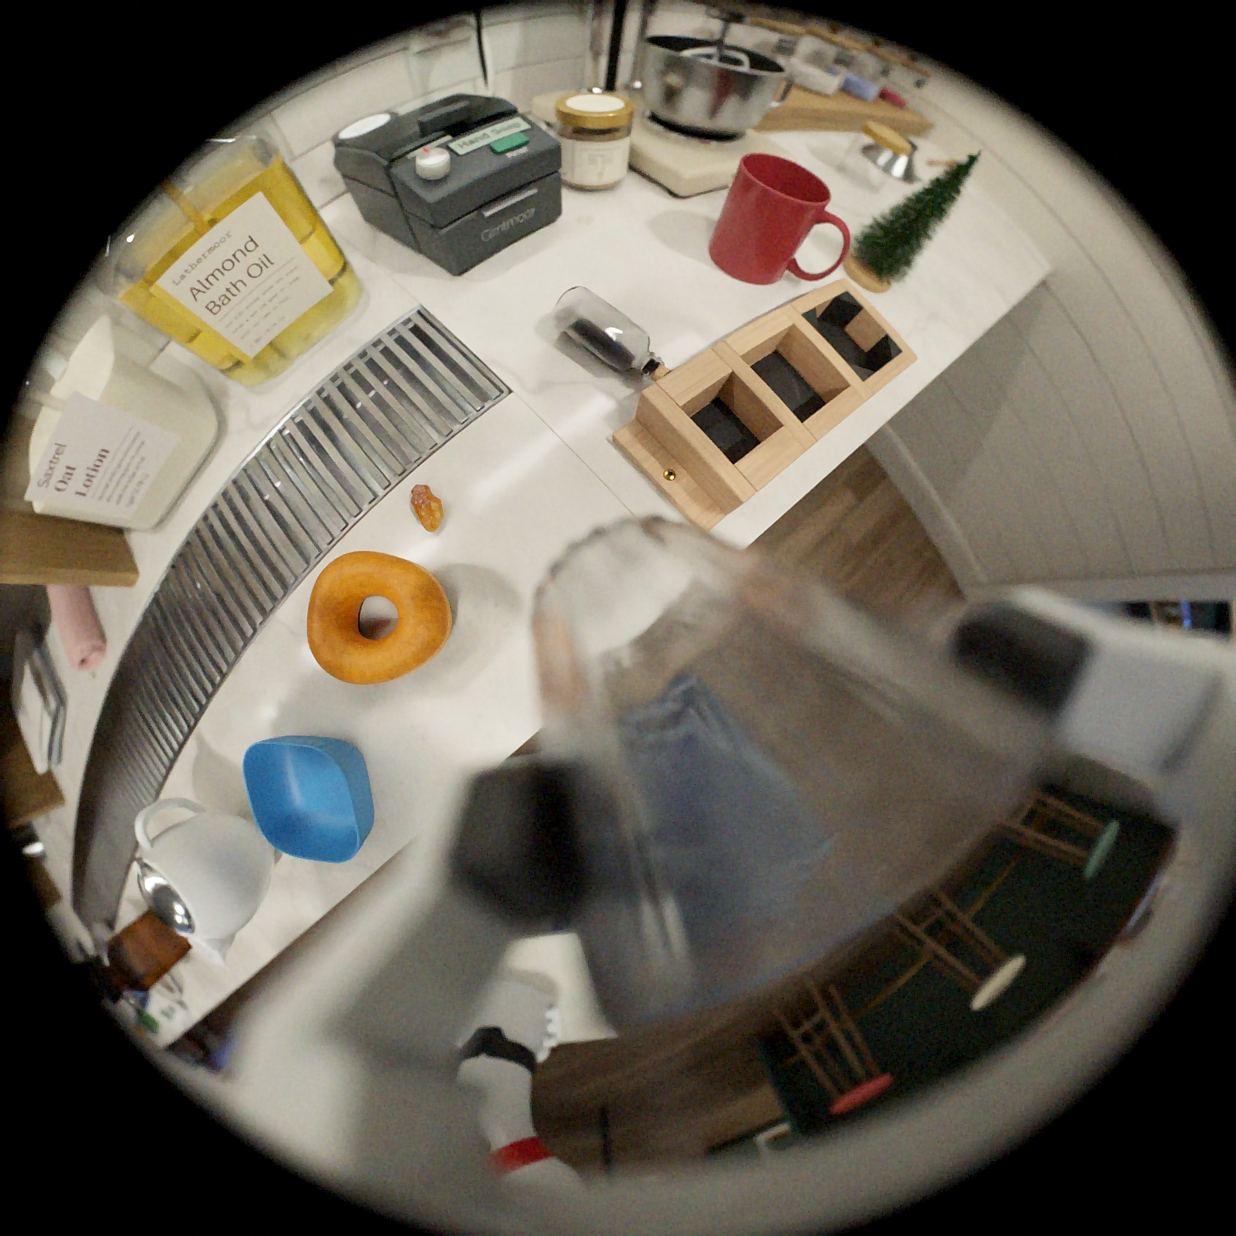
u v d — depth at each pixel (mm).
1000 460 849
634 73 166
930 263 291
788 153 221
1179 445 333
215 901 142
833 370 234
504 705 254
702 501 255
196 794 218
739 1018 1326
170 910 114
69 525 127
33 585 152
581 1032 480
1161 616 1464
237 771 225
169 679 213
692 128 187
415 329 246
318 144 122
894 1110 687
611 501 257
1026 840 1247
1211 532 337
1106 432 506
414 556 241
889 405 284
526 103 198
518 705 255
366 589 206
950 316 295
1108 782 1048
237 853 179
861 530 1262
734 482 222
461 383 239
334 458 229
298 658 232
